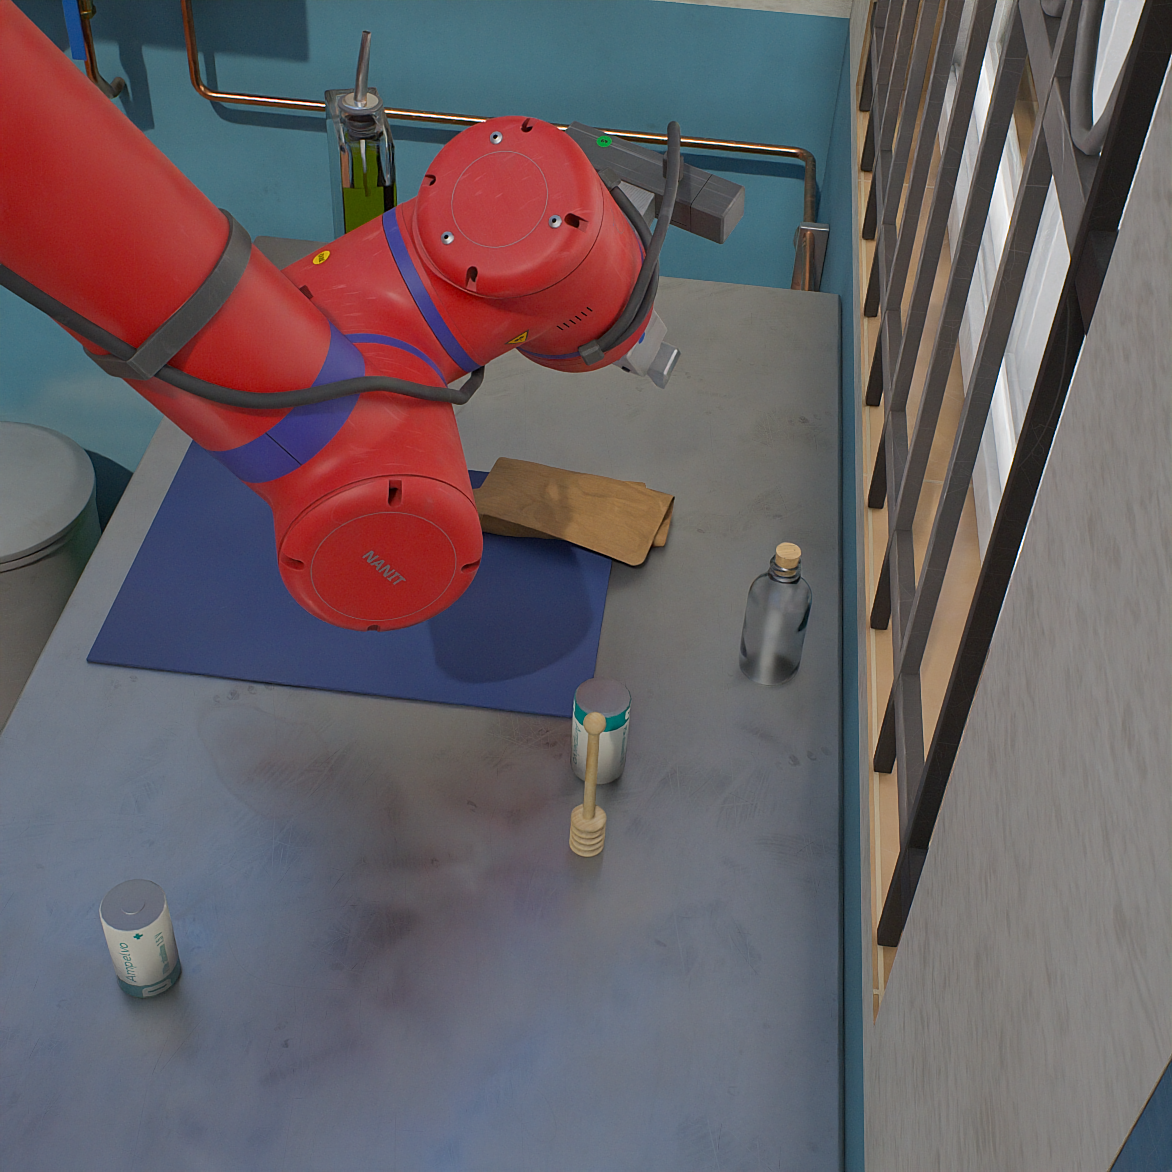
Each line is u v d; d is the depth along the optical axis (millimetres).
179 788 945
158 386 716
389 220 874
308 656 1025
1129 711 404
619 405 1241
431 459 771
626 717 931
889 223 1145
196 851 913
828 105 1735
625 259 902
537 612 1064
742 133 1769
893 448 954
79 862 903
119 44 1784
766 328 1328
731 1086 819
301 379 734
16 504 1939
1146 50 476
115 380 2105
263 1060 818
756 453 1205
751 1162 790
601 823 908
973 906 564
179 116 1835
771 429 1227
